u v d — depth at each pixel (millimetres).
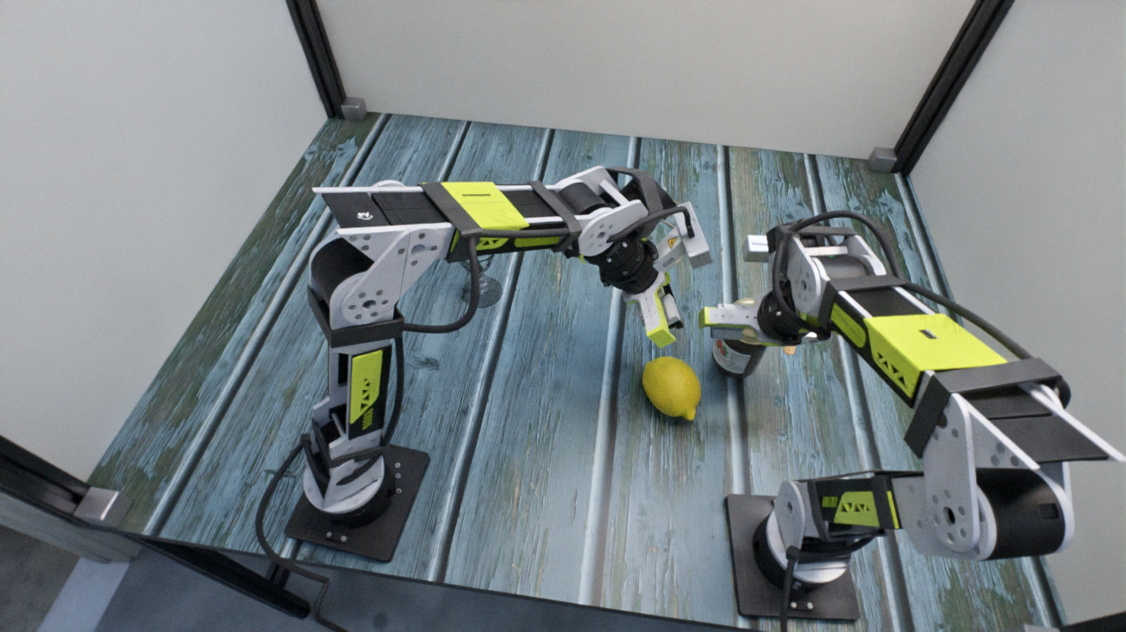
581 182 615
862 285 513
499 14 1075
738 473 783
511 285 982
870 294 508
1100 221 695
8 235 623
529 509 748
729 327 729
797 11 999
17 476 623
